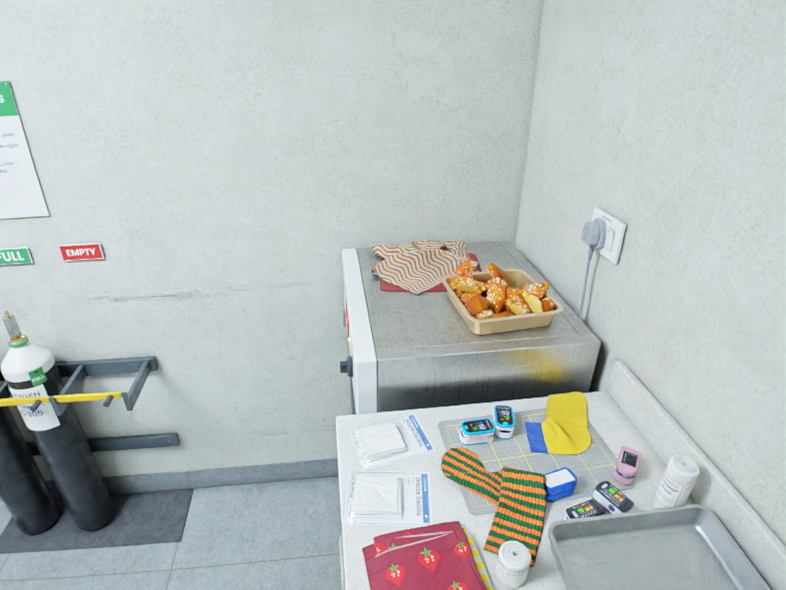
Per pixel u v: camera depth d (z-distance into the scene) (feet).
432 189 4.779
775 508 2.123
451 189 4.805
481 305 3.600
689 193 2.587
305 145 4.422
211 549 5.483
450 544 2.319
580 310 3.698
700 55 2.415
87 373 5.144
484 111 4.487
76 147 4.152
